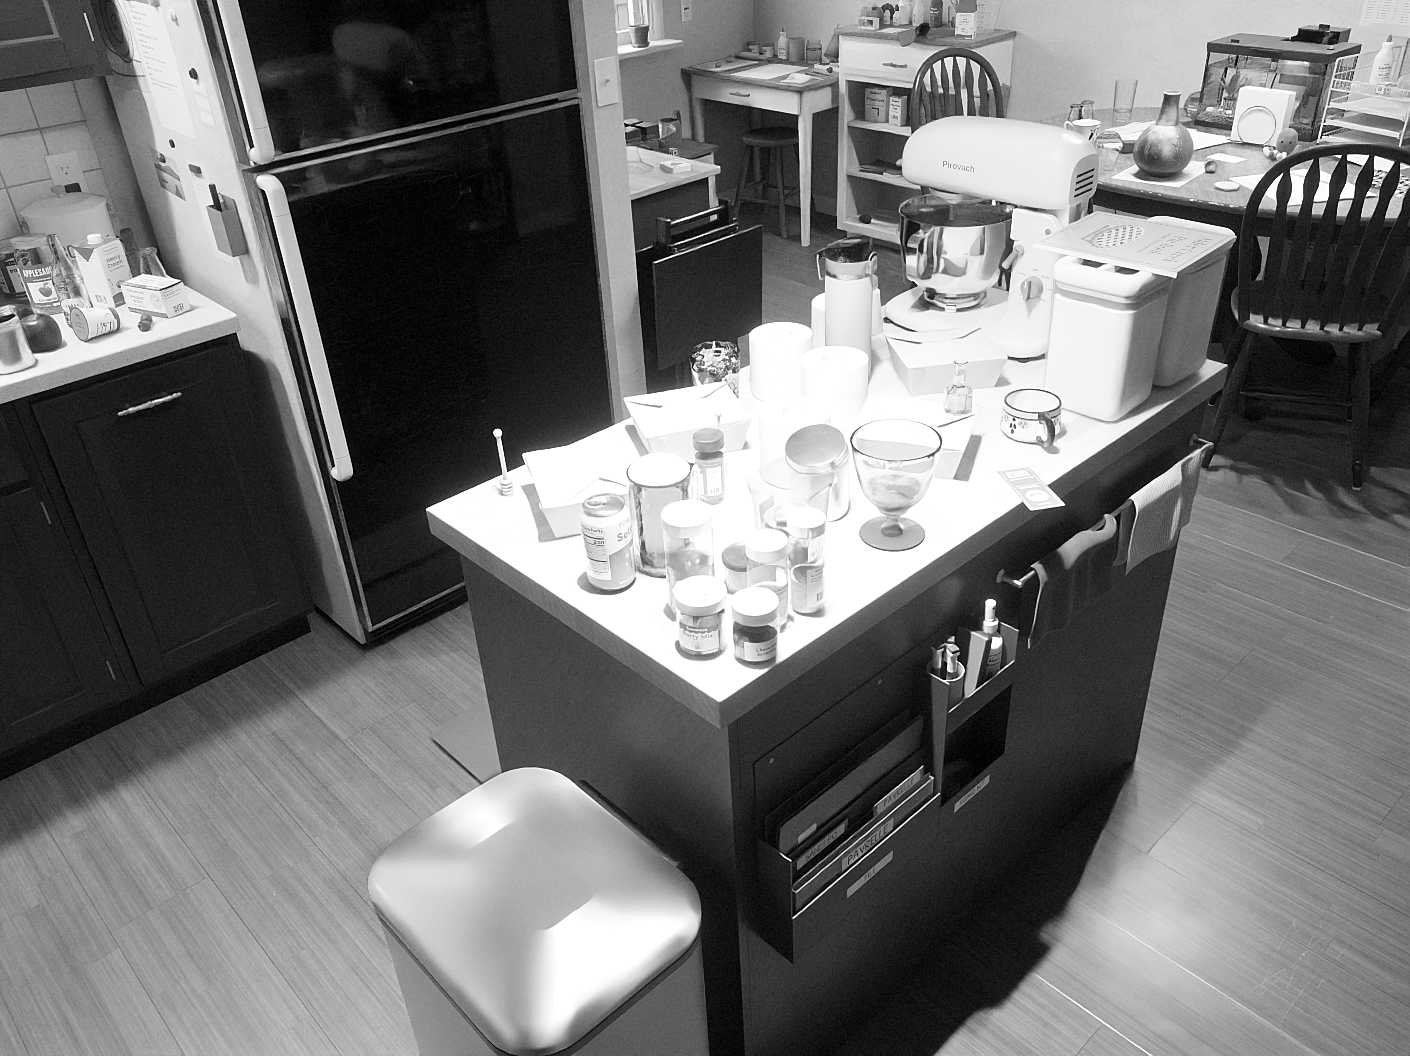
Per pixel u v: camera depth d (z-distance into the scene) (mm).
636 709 1528
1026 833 2188
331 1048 1991
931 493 1683
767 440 1692
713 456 1657
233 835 2428
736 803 1444
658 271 3283
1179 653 2775
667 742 1499
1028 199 1956
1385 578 2991
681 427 1771
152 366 2425
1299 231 3101
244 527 2696
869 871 1628
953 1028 1961
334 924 2216
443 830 1537
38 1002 2105
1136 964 2050
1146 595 2173
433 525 1725
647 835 1539
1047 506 1635
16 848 2432
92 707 2595
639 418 1811
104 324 2388
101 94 2725
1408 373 3996
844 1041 1944
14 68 2316
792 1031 1791
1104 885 2200
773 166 6078
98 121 2741
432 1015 1493
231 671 2907
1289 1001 1976
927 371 1928
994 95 4403
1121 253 1776
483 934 1388
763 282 5107
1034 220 1975
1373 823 2299
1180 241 1807
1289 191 3043
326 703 2780
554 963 1348
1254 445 3622
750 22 5783
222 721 2744
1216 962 2046
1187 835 2295
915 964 2039
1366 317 3196
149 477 2497
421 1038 1600
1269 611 2897
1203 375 1971
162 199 2696
